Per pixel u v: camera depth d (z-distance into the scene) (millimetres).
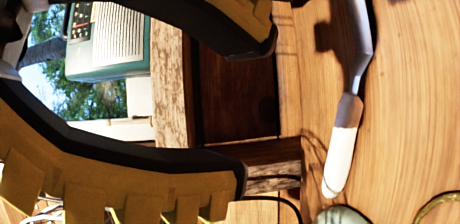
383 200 119
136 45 248
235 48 68
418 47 87
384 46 117
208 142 410
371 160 138
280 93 429
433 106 81
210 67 405
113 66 245
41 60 1389
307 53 235
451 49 63
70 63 232
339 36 169
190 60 367
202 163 53
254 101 421
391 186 113
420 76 89
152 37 243
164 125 250
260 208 433
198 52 401
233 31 58
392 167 114
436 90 78
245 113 419
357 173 155
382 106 126
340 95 179
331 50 185
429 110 84
